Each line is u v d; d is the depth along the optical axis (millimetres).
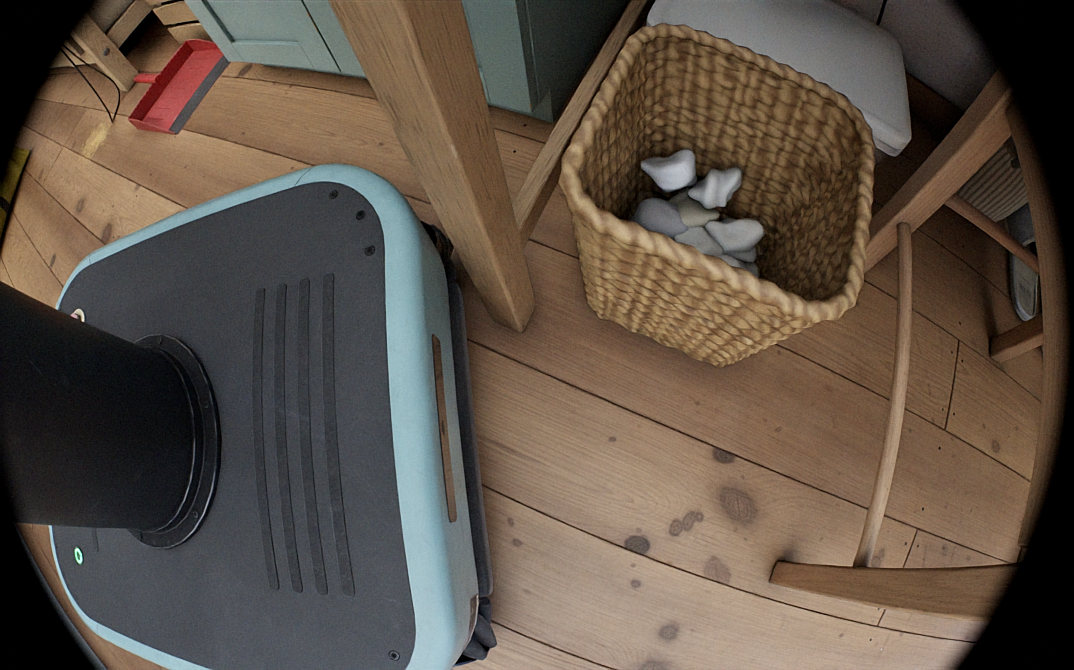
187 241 395
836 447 516
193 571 310
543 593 510
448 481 353
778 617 468
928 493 477
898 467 495
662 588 498
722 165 515
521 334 591
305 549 311
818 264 387
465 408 468
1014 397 484
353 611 297
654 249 321
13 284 773
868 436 513
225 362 356
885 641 427
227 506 324
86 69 1030
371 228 372
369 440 329
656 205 524
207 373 355
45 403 173
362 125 704
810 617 461
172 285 384
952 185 314
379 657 286
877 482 349
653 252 322
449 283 538
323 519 316
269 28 579
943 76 522
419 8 162
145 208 730
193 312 372
